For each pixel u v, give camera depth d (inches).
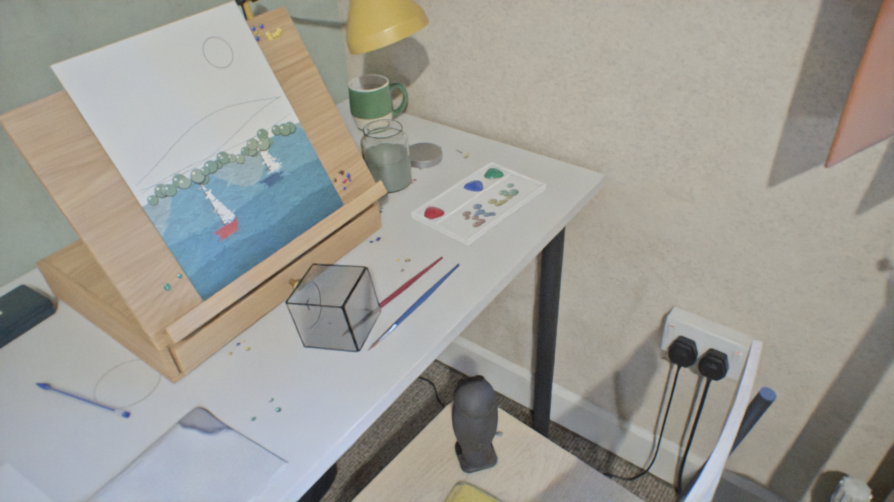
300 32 49.54
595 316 52.63
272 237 32.70
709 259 43.24
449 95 49.52
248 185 32.00
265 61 33.13
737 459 51.48
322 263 35.75
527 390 62.84
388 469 39.49
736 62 35.53
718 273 43.40
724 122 37.70
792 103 34.90
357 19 36.03
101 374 31.38
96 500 25.42
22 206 37.46
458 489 37.80
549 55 42.38
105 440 28.31
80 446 28.12
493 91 46.75
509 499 37.56
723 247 42.12
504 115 47.31
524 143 47.56
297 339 32.62
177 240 29.42
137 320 28.43
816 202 36.93
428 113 51.89
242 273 31.46
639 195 43.91
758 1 33.28
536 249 38.15
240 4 40.83
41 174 26.04
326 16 51.09
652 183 42.80
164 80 29.53
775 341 43.52
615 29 38.72
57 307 35.40
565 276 52.28
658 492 56.53
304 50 34.96
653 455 56.55
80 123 27.15
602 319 52.33
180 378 30.68
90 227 27.14
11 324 33.13
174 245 29.31
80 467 27.28
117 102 28.07
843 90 33.08
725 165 39.06
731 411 25.97
